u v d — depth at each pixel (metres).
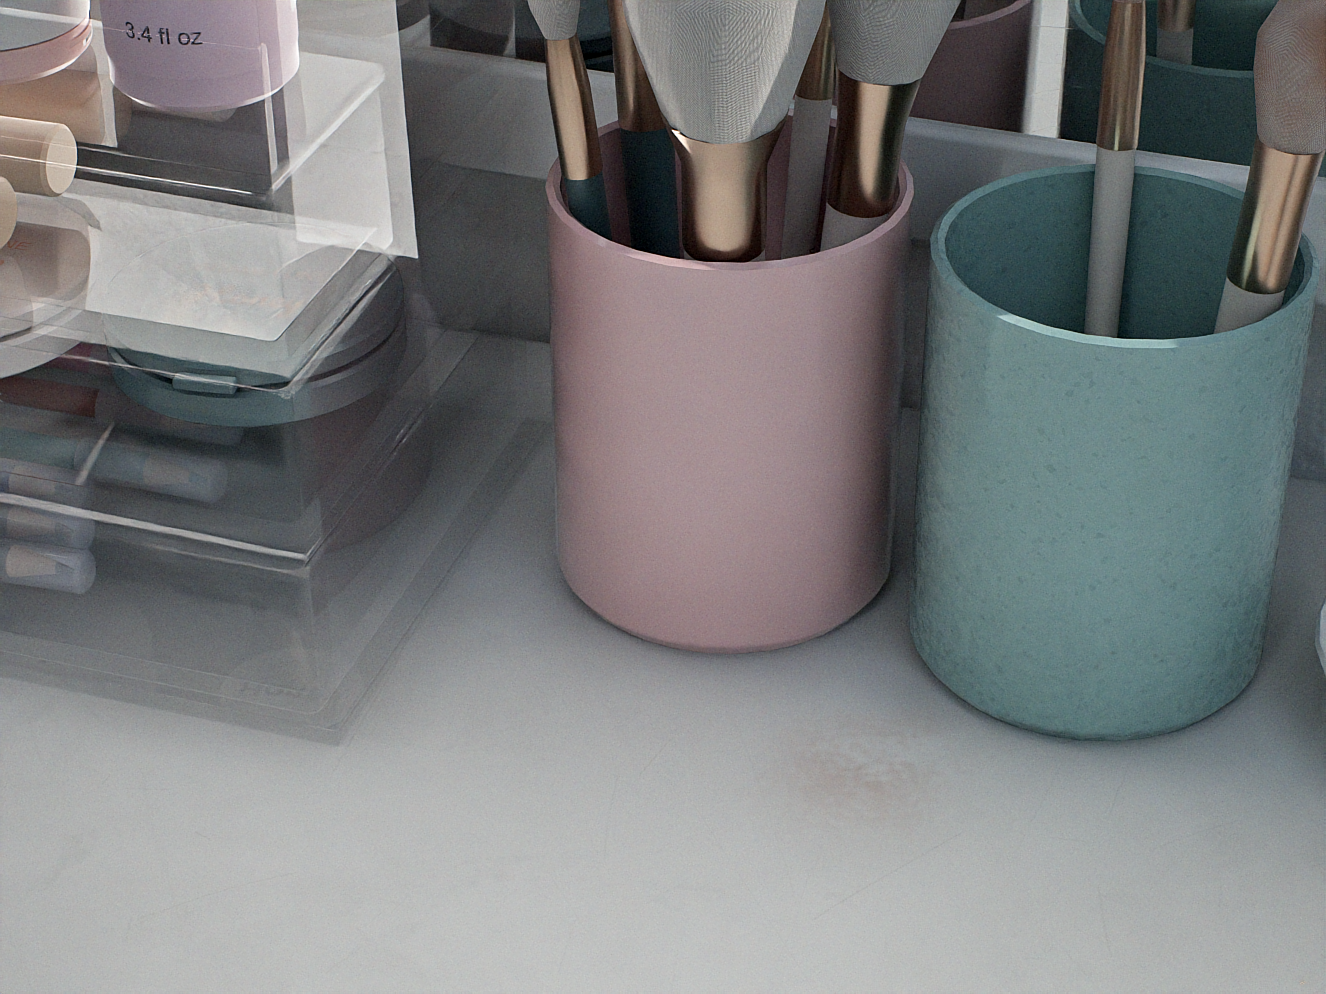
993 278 0.595
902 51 0.546
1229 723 0.588
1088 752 0.579
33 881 0.546
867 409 0.586
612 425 0.583
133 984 0.521
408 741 0.583
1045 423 0.540
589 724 0.588
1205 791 0.568
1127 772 0.574
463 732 0.586
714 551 0.590
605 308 0.568
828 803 0.565
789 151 0.618
